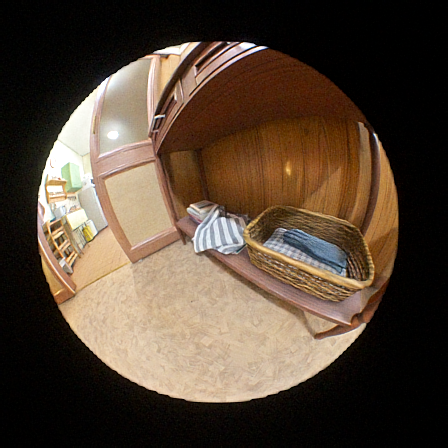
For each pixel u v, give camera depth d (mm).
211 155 622
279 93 83
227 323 257
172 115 182
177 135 300
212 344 187
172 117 186
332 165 183
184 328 243
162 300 354
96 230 1460
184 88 102
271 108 153
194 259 593
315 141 190
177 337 205
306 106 90
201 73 57
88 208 1263
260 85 73
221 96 120
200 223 511
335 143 132
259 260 239
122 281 430
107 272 481
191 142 425
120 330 154
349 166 126
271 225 390
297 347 97
